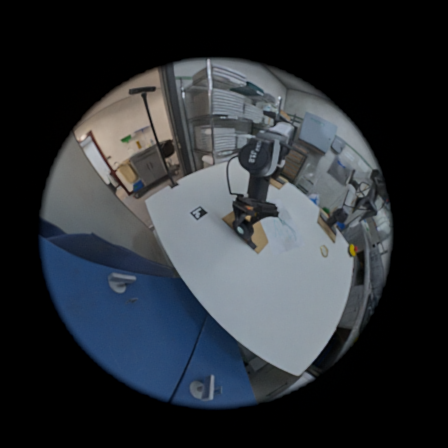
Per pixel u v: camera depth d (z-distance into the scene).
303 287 0.242
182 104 0.340
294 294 0.237
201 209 0.430
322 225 0.350
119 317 0.073
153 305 0.186
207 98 0.252
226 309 0.242
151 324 0.126
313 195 1.474
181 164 0.989
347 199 0.186
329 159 0.720
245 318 0.222
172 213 0.429
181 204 0.454
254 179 0.184
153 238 1.215
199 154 0.972
